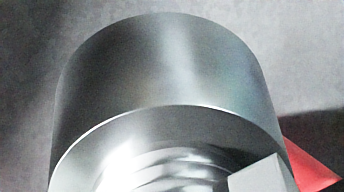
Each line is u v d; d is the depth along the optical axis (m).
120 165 0.084
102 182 0.085
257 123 0.085
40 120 0.197
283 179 0.063
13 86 0.192
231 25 0.209
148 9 0.199
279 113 0.222
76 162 0.085
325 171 0.183
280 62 0.218
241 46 0.099
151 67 0.088
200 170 0.082
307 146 0.229
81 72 0.094
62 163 0.085
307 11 0.216
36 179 0.201
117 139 0.084
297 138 0.227
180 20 0.096
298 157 0.191
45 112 0.197
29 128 0.196
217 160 0.085
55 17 0.191
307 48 0.220
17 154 0.197
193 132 0.084
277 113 0.222
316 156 0.231
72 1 0.191
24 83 0.193
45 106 0.196
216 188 0.068
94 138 0.083
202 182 0.080
